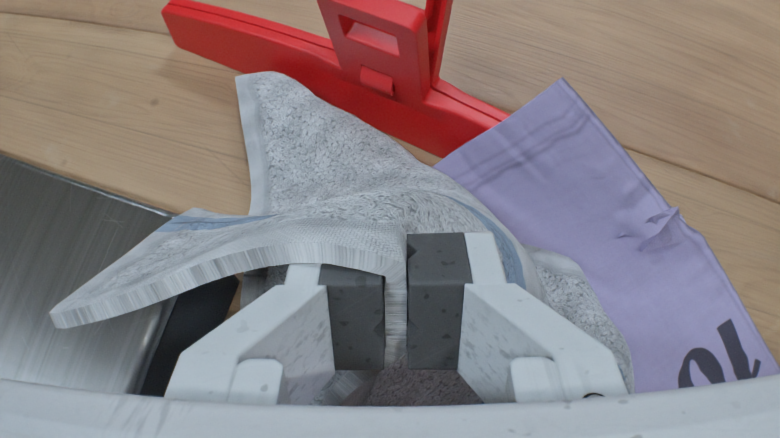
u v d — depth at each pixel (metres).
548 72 0.272
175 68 0.278
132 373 0.150
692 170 0.252
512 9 0.289
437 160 0.254
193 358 0.068
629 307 0.222
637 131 0.259
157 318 0.157
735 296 0.216
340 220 0.092
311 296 0.081
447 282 0.084
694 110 0.264
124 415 0.050
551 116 0.198
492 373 0.082
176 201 0.248
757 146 0.256
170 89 0.273
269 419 0.051
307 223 0.092
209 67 0.277
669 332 0.218
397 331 0.095
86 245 0.166
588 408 0.051
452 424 0.050
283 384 0.067
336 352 0.091
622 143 0.257
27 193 0.173
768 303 0.224
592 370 0.065
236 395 0.063
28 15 0.306
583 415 0.050
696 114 0.263
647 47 0.280
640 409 0.050
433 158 0.254
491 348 0.081
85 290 0.109
